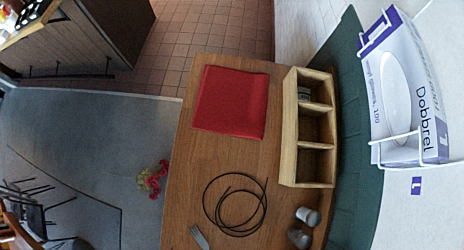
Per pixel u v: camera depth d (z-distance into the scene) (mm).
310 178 433
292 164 363
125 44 1276
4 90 1444
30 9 412
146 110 1425
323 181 391
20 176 1229
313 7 598
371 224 216
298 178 434
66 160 1318
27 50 951
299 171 438
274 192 435
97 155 1337
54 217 1160
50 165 1299
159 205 1258
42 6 401
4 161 1253
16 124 1402
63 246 1088
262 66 513
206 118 472
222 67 505
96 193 1261
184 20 1646
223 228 414
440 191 91
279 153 457
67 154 1332
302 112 450
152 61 1531
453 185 68
